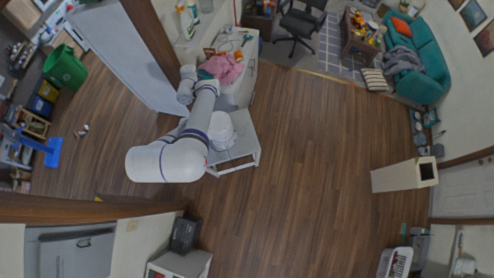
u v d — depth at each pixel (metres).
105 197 1.154
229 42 1.558
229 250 1.826
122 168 2.065
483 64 1.074
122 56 1.125
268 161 2.119
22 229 0.252
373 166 2.103
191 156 0.559
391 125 2.275
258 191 2.020
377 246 1.806
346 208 1.959
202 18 1.076
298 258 1.800
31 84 1.859
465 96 1.470
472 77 1.306
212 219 1.924
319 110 2.314
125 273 0.863
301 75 2.470
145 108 2.311
